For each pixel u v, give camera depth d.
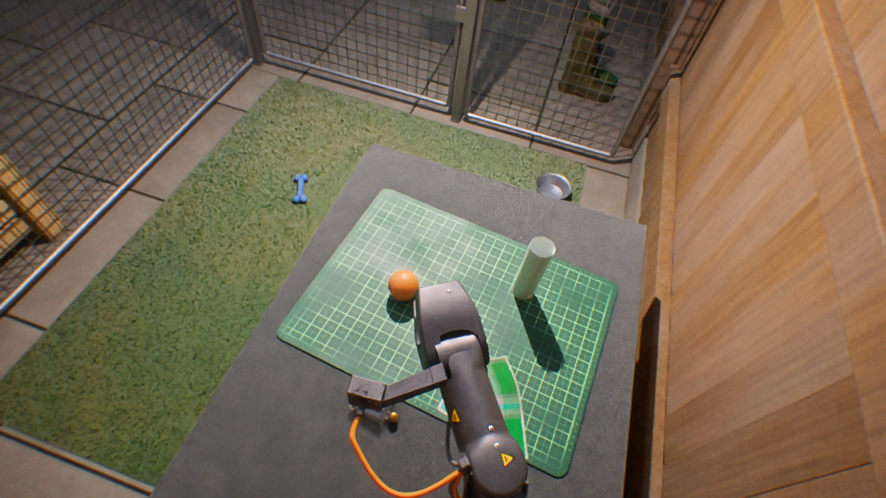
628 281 1.101
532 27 2.928
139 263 1.743
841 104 0.756
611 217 1.210
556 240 1.152
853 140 0.702
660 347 1.213
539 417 0.898
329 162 2.124
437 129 2.314
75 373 1.502
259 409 0.865
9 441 1.376
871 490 0.545
